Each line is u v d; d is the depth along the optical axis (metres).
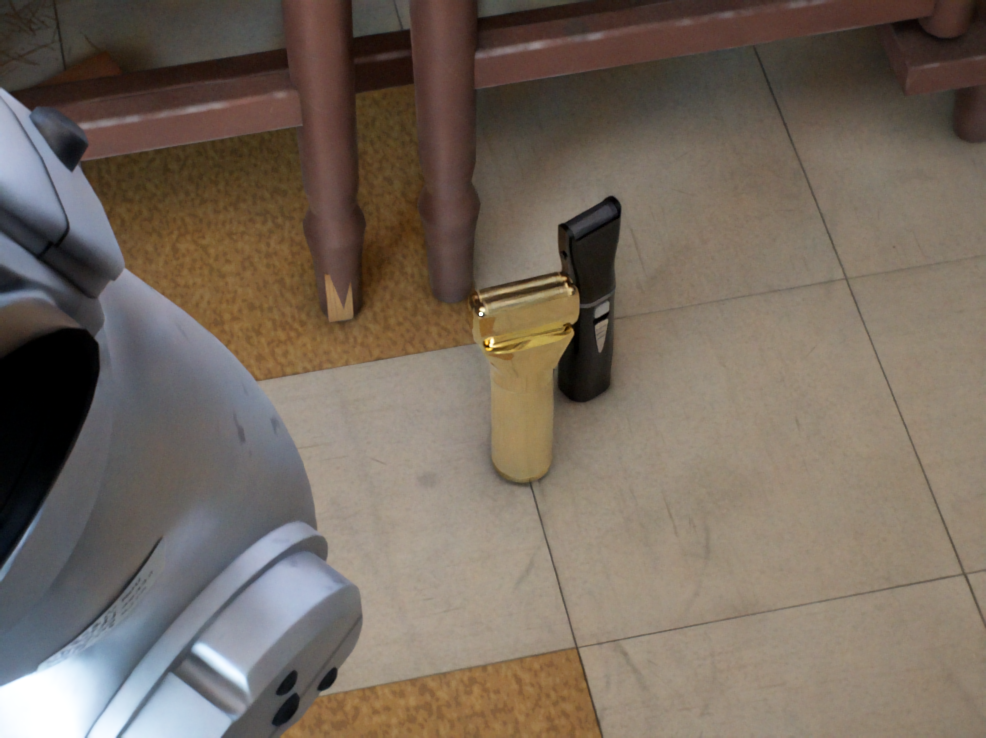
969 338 1.612
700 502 1.536
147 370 0.307
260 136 1.723
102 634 0.329
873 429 1.569
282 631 0.378
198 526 0.350
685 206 1.682
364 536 1.522
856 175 1.698
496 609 1.490
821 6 1.498
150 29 1.786
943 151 1.711
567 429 1.570
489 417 1.576
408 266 1.651
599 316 1.520
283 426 0.396
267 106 1.464
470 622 1.485
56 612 0.300
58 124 0.219
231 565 0.379
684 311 1.627
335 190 1.520
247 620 0.377
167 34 1.783
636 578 1.503
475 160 1.544
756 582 1.500
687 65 1.761
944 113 1.732
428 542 1.519
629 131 1.723
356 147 1.511
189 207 1.684
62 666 0.367
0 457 0.219
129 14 1.795
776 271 1.647
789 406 1.580
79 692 0.368
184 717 0.371
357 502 1.537
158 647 0.371
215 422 0.343
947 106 1.736
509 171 1.702
